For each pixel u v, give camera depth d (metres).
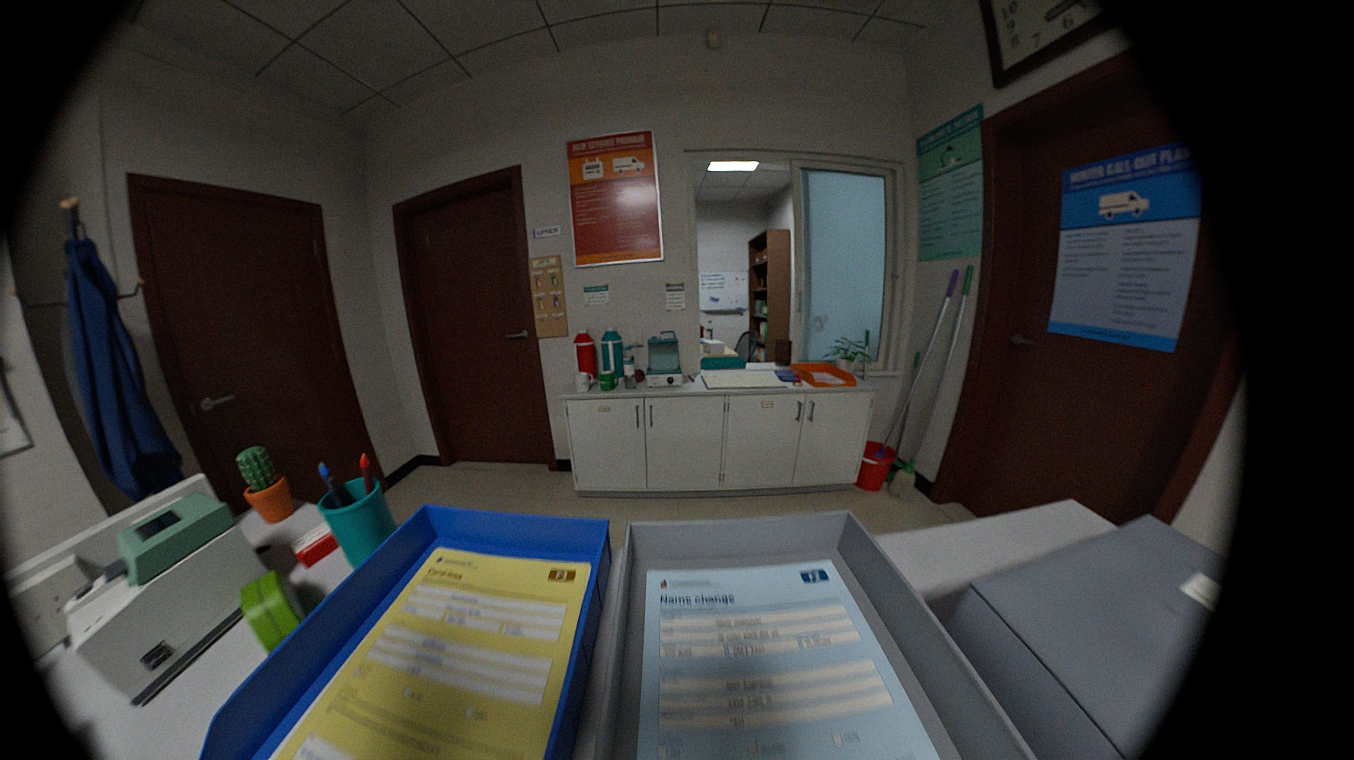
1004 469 0.987
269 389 1.185
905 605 0.177
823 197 1.417
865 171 1.305
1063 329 0.668
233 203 0.868
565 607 0.267
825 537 0.292
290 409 1.308
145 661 0.100
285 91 0.921
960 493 1.244
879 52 0.988
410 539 0.322
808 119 1.241
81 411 0.327
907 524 1.236
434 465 2.368
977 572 0.210
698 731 0.154
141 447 0.413
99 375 0.310
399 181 1.647
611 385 1.618
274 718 0.123
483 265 1.882
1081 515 0.207
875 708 0.137
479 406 2.238
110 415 0.335
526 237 1.687
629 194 1.539
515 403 2.186
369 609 0.245
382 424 2.012
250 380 1.080
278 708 0.129
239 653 0.169
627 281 1.717
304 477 1.366
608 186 1.537
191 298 0.767
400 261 1.825
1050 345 0.737
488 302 1.964
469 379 2.175
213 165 0.724
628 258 1.663
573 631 0.242
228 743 0.086
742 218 4.375
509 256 1.843
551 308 1.812
